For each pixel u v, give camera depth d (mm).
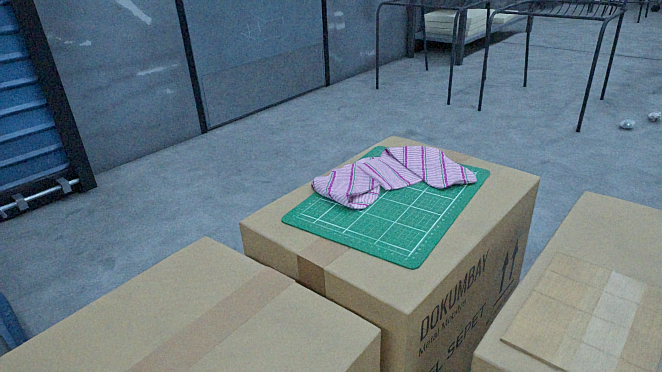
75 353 476
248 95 2274
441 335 613
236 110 2245
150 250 1368
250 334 488
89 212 1573
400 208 684
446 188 729
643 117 2086
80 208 1599
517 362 443
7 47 1431
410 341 536
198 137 2108
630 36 3437
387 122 2169
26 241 1438
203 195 1641
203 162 1877
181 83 1981
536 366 438
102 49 1698
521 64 2921
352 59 2799
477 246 613
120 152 1868
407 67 2978
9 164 1520
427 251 592
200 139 2087
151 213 1550
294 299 531
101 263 1324
